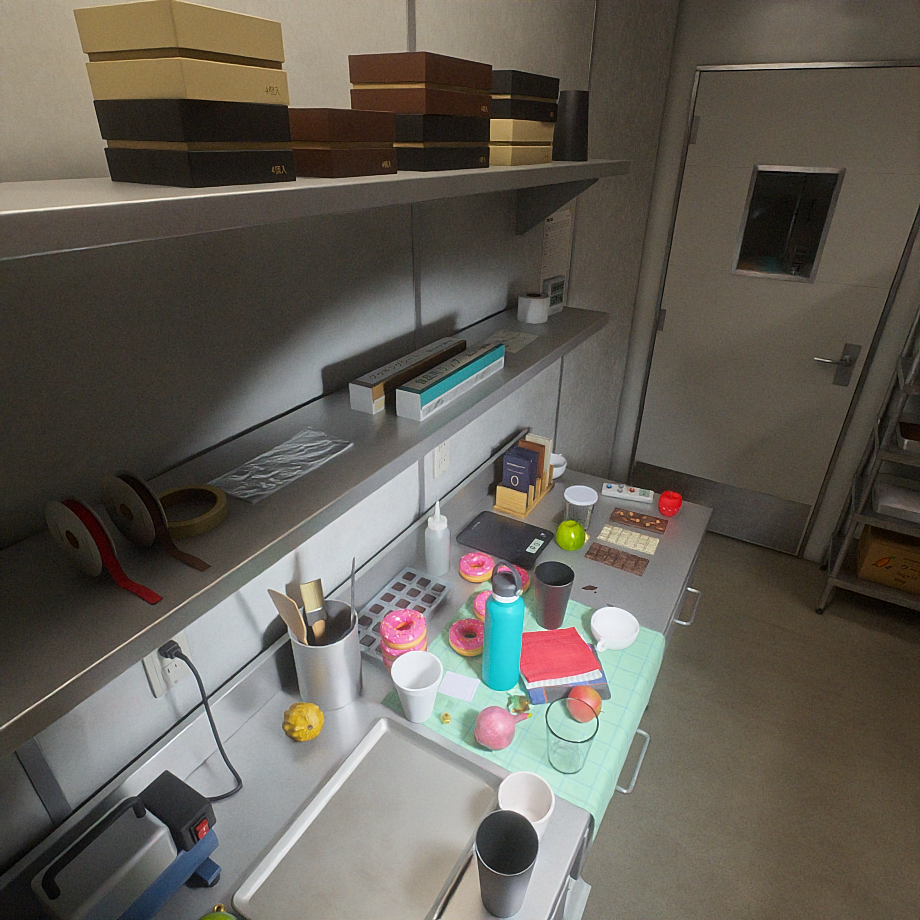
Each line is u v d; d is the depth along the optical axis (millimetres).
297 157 722
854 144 2205
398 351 1268
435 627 1317
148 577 639
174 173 570
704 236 2578
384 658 1155
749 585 2765
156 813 800
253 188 572
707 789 1894
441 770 1020
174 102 533
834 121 2206
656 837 1761
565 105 1269
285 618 1017
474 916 831
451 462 1612
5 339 637
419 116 832
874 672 2323
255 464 858
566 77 1622
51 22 601
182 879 812
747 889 1643
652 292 2791
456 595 1409
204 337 849
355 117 717
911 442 2195
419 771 1018
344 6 914
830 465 2700
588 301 2251
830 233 2351
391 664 1140
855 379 2514
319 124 689
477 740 1031
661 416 3006
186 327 820
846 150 2223
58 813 836
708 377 2812
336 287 1056
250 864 885
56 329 678
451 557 1535
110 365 742
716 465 2967
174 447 852
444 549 1564
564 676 1165
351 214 1042
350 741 1067
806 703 2190
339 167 714
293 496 785
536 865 891
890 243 2271
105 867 720
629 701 1149
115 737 891
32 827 810
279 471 842
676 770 1950
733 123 2362
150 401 802
